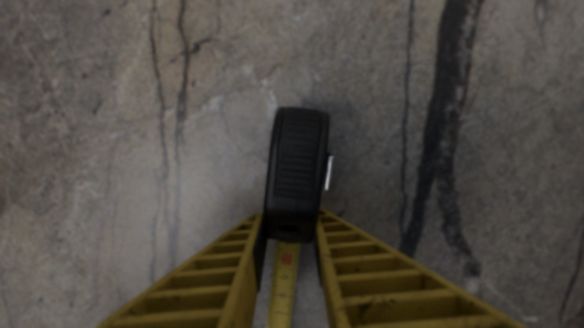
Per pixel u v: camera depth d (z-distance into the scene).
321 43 0.173
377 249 0.117
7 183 0.188
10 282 0.195
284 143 0.129
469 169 0.178
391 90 0.174
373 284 0.095
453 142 0.176
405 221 0.182
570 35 0.168
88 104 0.181
